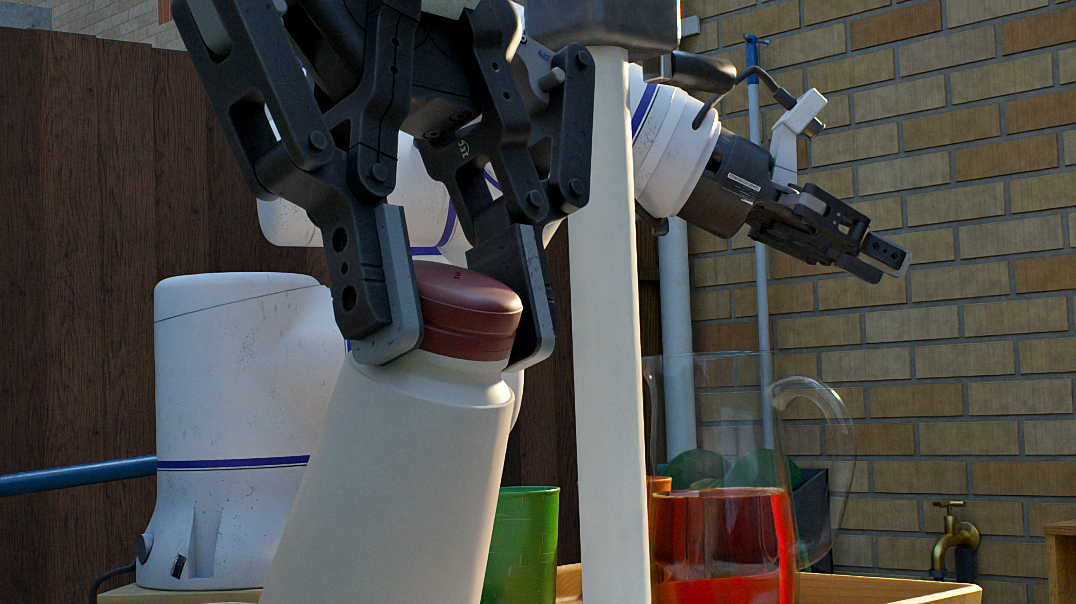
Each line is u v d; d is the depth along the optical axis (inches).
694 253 134.37
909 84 118.56
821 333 124.24
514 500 41.74
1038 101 110.57
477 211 17.18
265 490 53.93
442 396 15.38
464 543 15.82
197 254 102.74
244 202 105.62
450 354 15.35
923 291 117.32
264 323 54.39
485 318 15.36
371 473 15.41
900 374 118.69
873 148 120.89
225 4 14.91
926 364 117.01
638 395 32.33
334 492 15.61
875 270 46.58
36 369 94.28
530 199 16.69
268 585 16.33
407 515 15.43
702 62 35.04
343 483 15.55
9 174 94.22
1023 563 110.78
